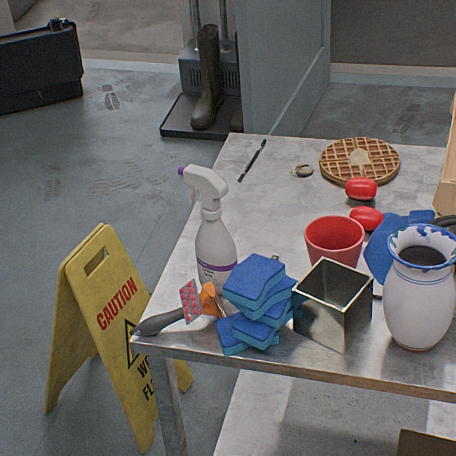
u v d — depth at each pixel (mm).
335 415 2122
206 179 1354
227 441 2084
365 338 1384
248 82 2833
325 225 1512
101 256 2274
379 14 4481
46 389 2371
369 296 1369
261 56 2936
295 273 1528
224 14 3724
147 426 2320
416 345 1322
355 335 1374
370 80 3924
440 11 4440
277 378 2234
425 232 1290
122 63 4274
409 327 1291
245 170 1804
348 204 1685
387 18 4433
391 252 1245
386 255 1525
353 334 1365
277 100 3213
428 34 4240
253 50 2800
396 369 1326
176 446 1633
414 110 3670
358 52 4153
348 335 1347
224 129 3613
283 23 3120
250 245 1604
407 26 4335
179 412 1602
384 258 1523
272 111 3174
